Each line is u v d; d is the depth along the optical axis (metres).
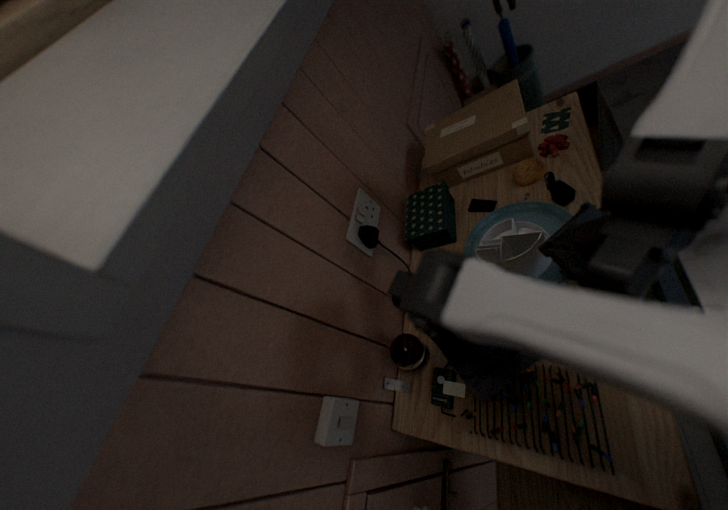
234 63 0.333
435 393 0.549
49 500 0.219
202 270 0.354
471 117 0.734
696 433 0.711
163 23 0.343
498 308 0.196
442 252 0.254
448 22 1.416
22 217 0.212
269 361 0.407
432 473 0.682
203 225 0.347
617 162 0.252
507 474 1.015
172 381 0.312
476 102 0.751
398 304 0.364
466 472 0.834
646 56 1.402
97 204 0.227
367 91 0.763
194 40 0.339
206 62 0.325
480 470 0.919
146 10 0.348
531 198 0.641
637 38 1.352
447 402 0.527
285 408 0.415
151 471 0.285
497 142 0.661
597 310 0.159
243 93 0.356
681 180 0.220
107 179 0.238
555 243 0.384
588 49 1.423
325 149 0.583
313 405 0.455
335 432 0.447
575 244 0.373
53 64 0.284
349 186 0.628
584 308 0.162
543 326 0.172
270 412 0.395
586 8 1.284
